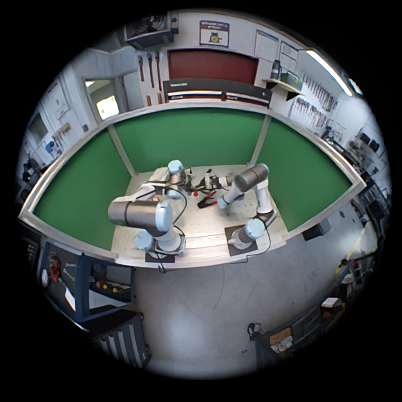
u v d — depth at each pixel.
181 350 0.365
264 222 0.442
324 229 0.845
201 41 0.377
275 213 0.465
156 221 0.211
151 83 0.658
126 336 0.239
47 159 0.792
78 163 0.323
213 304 0.783
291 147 0.517
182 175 0.453
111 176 0.624
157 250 0.365
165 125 0.655
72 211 0.283
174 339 0.467
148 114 0.561
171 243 0.335
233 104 0.547
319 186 0.362
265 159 0.824
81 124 0.789
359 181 0.134
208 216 0.703
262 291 0.829
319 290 0.610
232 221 0.680
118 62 0.684
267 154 0.784
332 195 0.286
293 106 0.898
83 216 0.351
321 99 0.654
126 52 0.575
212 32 0.285
